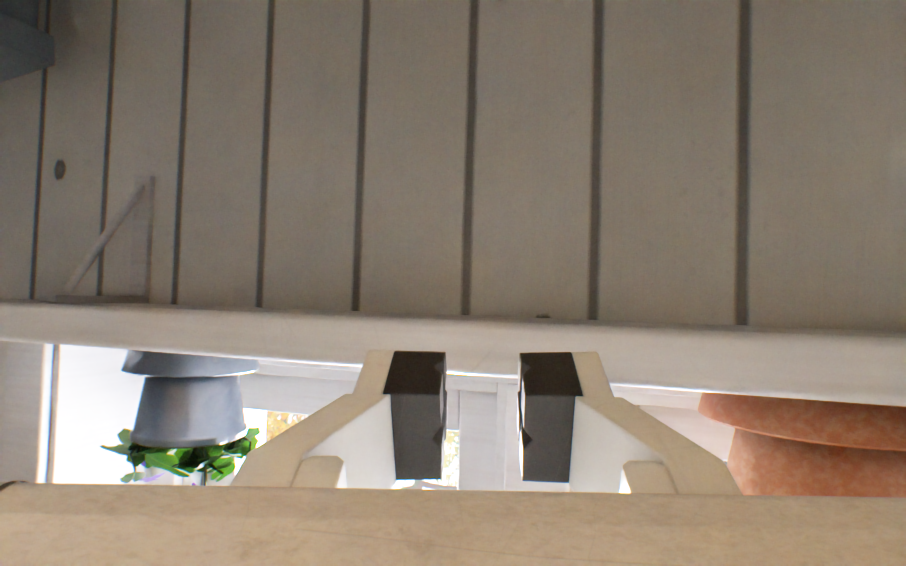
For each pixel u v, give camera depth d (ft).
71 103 1.997
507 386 1.842
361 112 1.611
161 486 0.218
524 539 0.189
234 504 0.206
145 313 1.324
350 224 1.607
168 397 1.515
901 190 1.180
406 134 1.561
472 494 0.212
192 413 1.520
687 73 1.328
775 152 1.260
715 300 1.287
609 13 1.394
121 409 2.181
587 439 0.312
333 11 1.657
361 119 1.610
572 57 1.419
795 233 1.240
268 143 1.712
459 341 1.066
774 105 1.265
